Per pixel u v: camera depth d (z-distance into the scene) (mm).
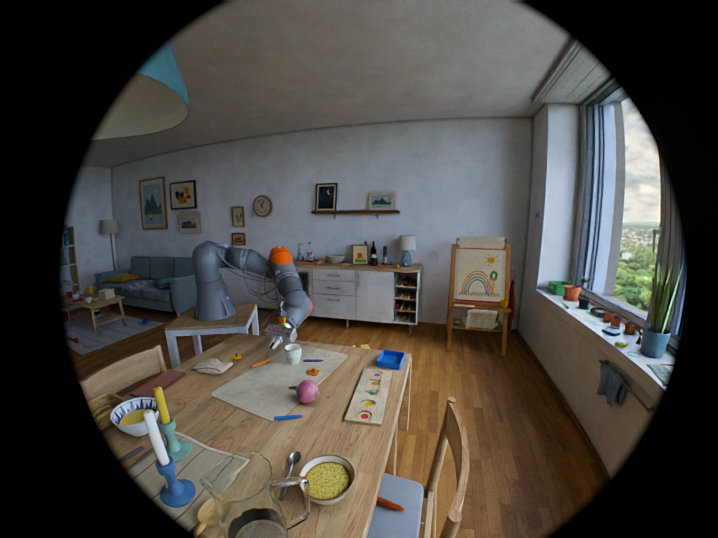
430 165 3275
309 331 3410
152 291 3584
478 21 1441
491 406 1962
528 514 1096
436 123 3168
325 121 3278
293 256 3946
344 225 3675
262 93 2460
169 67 325
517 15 1309
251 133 3618
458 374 2427
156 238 4568
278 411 813
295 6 1336
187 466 578
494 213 3199
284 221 3880
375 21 1508
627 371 1211
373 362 1137
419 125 3218
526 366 2533
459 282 2896
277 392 912
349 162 3505
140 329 3261
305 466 558
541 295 2569
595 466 1303
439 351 2886
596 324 1699
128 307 4177
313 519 483
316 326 3582
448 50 1794
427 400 2058
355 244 3686
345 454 659
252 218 3999
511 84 2209
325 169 3598
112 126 478
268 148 3739
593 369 1581
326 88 2423
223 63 1878
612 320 1627
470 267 2879
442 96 2557
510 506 1158
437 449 840
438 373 2448
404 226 3484
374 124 3342
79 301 2961
